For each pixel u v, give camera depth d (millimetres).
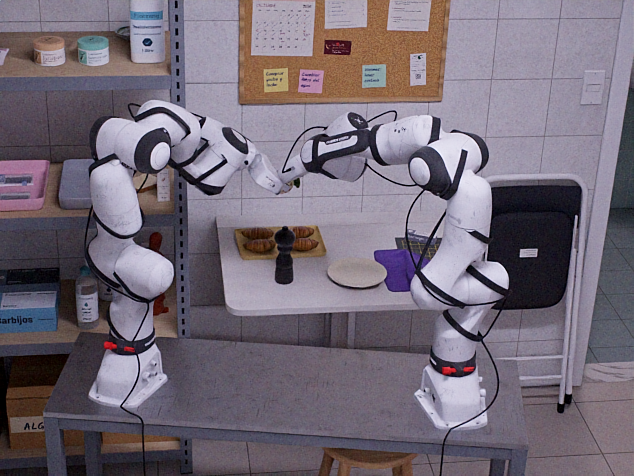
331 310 3468
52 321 3676
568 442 4148
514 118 3930
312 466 3983
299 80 3761
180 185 3448
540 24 3792
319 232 3834
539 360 4394
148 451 3866
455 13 3738
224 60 3709
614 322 4871
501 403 3156
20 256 3924
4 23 3566
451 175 2856
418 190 4006
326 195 3969
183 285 3600
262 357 3311
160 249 3980
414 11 3708
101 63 3336
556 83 3893
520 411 3128
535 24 3789
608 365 4584
